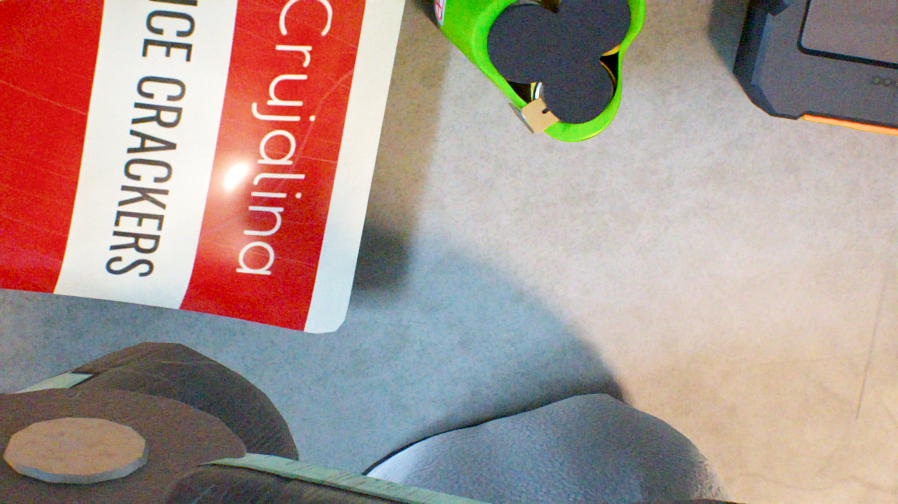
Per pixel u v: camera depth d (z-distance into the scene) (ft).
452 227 2.195
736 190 2.244
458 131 2.169
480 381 2.246
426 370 2.231
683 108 2.208
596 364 2.266
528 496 1.997
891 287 2.308
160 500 0.475
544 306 2.237
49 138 1.978
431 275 2.204
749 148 2.234
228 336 2.180
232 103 2.011
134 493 0.478
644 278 2.250
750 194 2.248
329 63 2.049
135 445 0.495
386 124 2.152
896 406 2.348
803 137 2.242
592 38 2.001
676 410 2.298
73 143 1.983
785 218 2.263
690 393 2.296
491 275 2.217
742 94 2.217
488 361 2.242
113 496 0.476
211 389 0.651
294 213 2.078
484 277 2.216
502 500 1.995
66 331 2.146
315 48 2.037
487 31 1.988
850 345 2.317
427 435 2.251
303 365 2.203
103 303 2.145
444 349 2.229
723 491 2.077
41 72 1.963
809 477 2.351
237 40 2.001
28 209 1.997
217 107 2.007
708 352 2.287
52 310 2.137
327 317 2.134
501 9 1.985
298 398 2.212
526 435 2.072
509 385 2.253
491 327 2.232
